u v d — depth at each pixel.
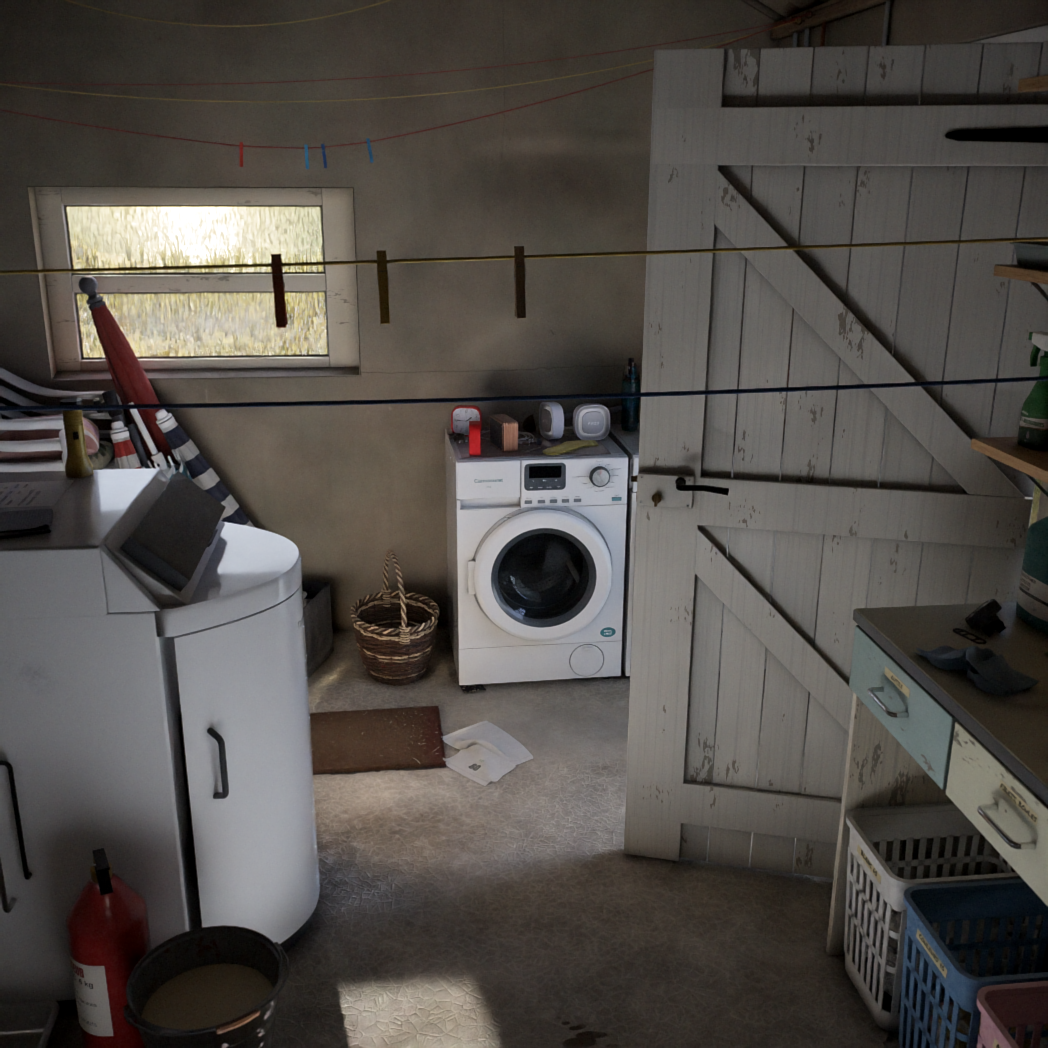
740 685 2.773
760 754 2.815
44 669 2.171
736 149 2.389
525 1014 2.417
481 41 3.858
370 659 3.943
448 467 4.054
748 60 2.350
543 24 3.864
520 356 4.208
